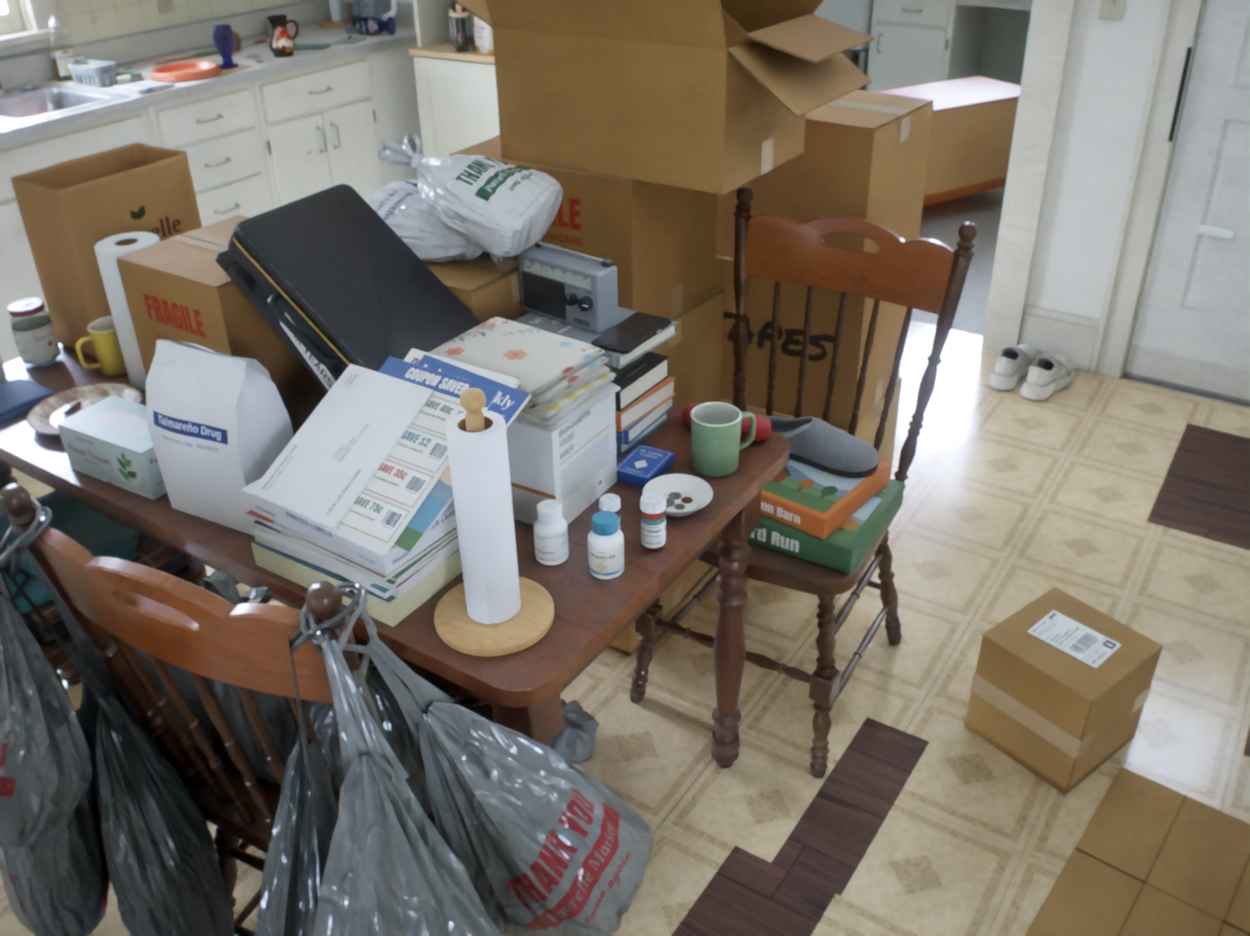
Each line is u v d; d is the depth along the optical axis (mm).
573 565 1553
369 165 4569
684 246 2228
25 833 1243
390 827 1047
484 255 1909
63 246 2071
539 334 1654
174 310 1771
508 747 1212
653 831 2058
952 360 3806
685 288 2281
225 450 1561
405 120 4688
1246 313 3366
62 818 1270
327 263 1657
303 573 1505
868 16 5959
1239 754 2183
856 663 2259
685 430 1887
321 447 1511
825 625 2042
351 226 1727
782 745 2244
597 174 2027
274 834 1148
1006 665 2125
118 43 4089
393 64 4539
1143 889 1902
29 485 3194
